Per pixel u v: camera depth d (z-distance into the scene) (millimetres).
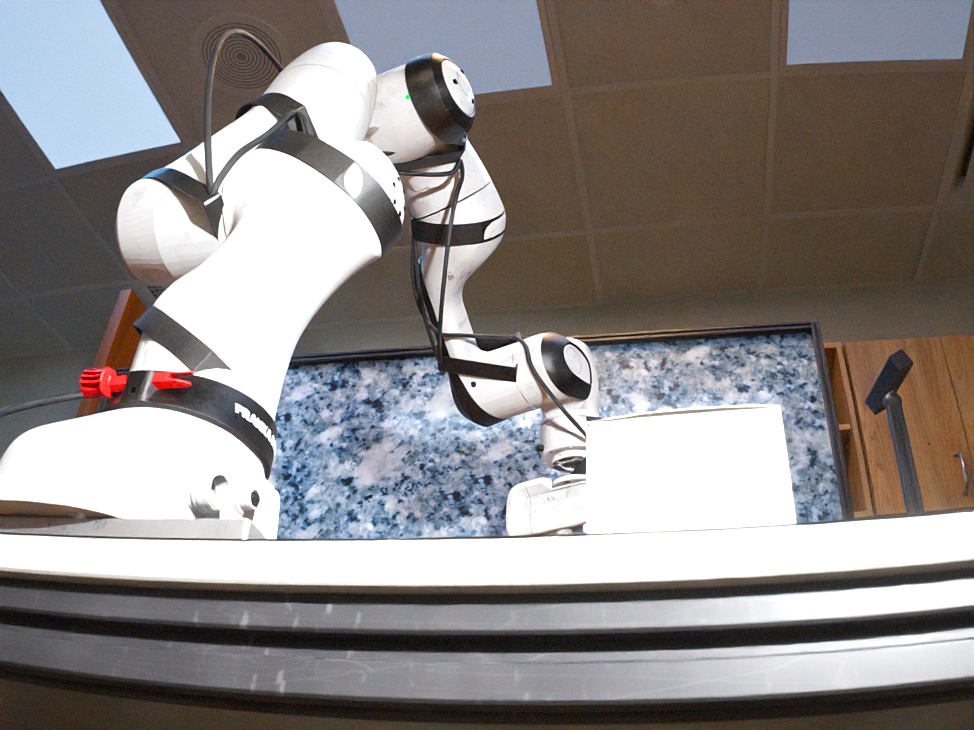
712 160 2614
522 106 2481
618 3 2161
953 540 290
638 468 475
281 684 318
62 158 2681
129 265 674
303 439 1937
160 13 2210
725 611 304
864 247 2896
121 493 408
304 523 1813
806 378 1787
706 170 2652
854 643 296
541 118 2516
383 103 902
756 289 3129
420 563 326
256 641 340
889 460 2334
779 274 3051
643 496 464
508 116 2516
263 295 588
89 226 2979
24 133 2580
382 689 310
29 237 3042
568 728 569
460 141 963
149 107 2500
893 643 292
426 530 1752
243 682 321
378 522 1783
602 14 2194
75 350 3694
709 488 459
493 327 3292
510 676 305
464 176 984
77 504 374
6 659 342
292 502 1848
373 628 325
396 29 2257
